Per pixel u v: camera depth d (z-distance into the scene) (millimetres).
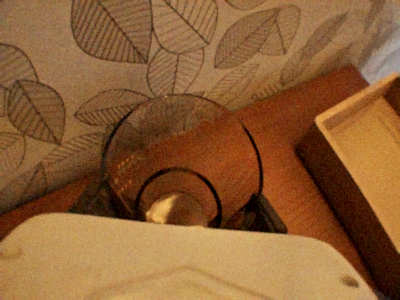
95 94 175
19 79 134
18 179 190
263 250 70
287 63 270
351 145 269
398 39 392
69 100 166
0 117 143
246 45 217
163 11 154
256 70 251
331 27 259
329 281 60
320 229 233
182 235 73
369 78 456
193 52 193
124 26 148
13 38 116
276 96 301
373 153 267
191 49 190
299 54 268
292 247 73
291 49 254
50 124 171
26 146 172
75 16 128
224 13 179
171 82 205
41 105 156
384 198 243
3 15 104
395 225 230
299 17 222
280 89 304
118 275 54
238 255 67
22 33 117
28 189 205
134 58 170
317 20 238
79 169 224
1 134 152
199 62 205
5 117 145
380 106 310
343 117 268
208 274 59
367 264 217
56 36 130
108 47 153
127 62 169
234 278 58
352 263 220
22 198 209
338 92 319
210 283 55
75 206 105
